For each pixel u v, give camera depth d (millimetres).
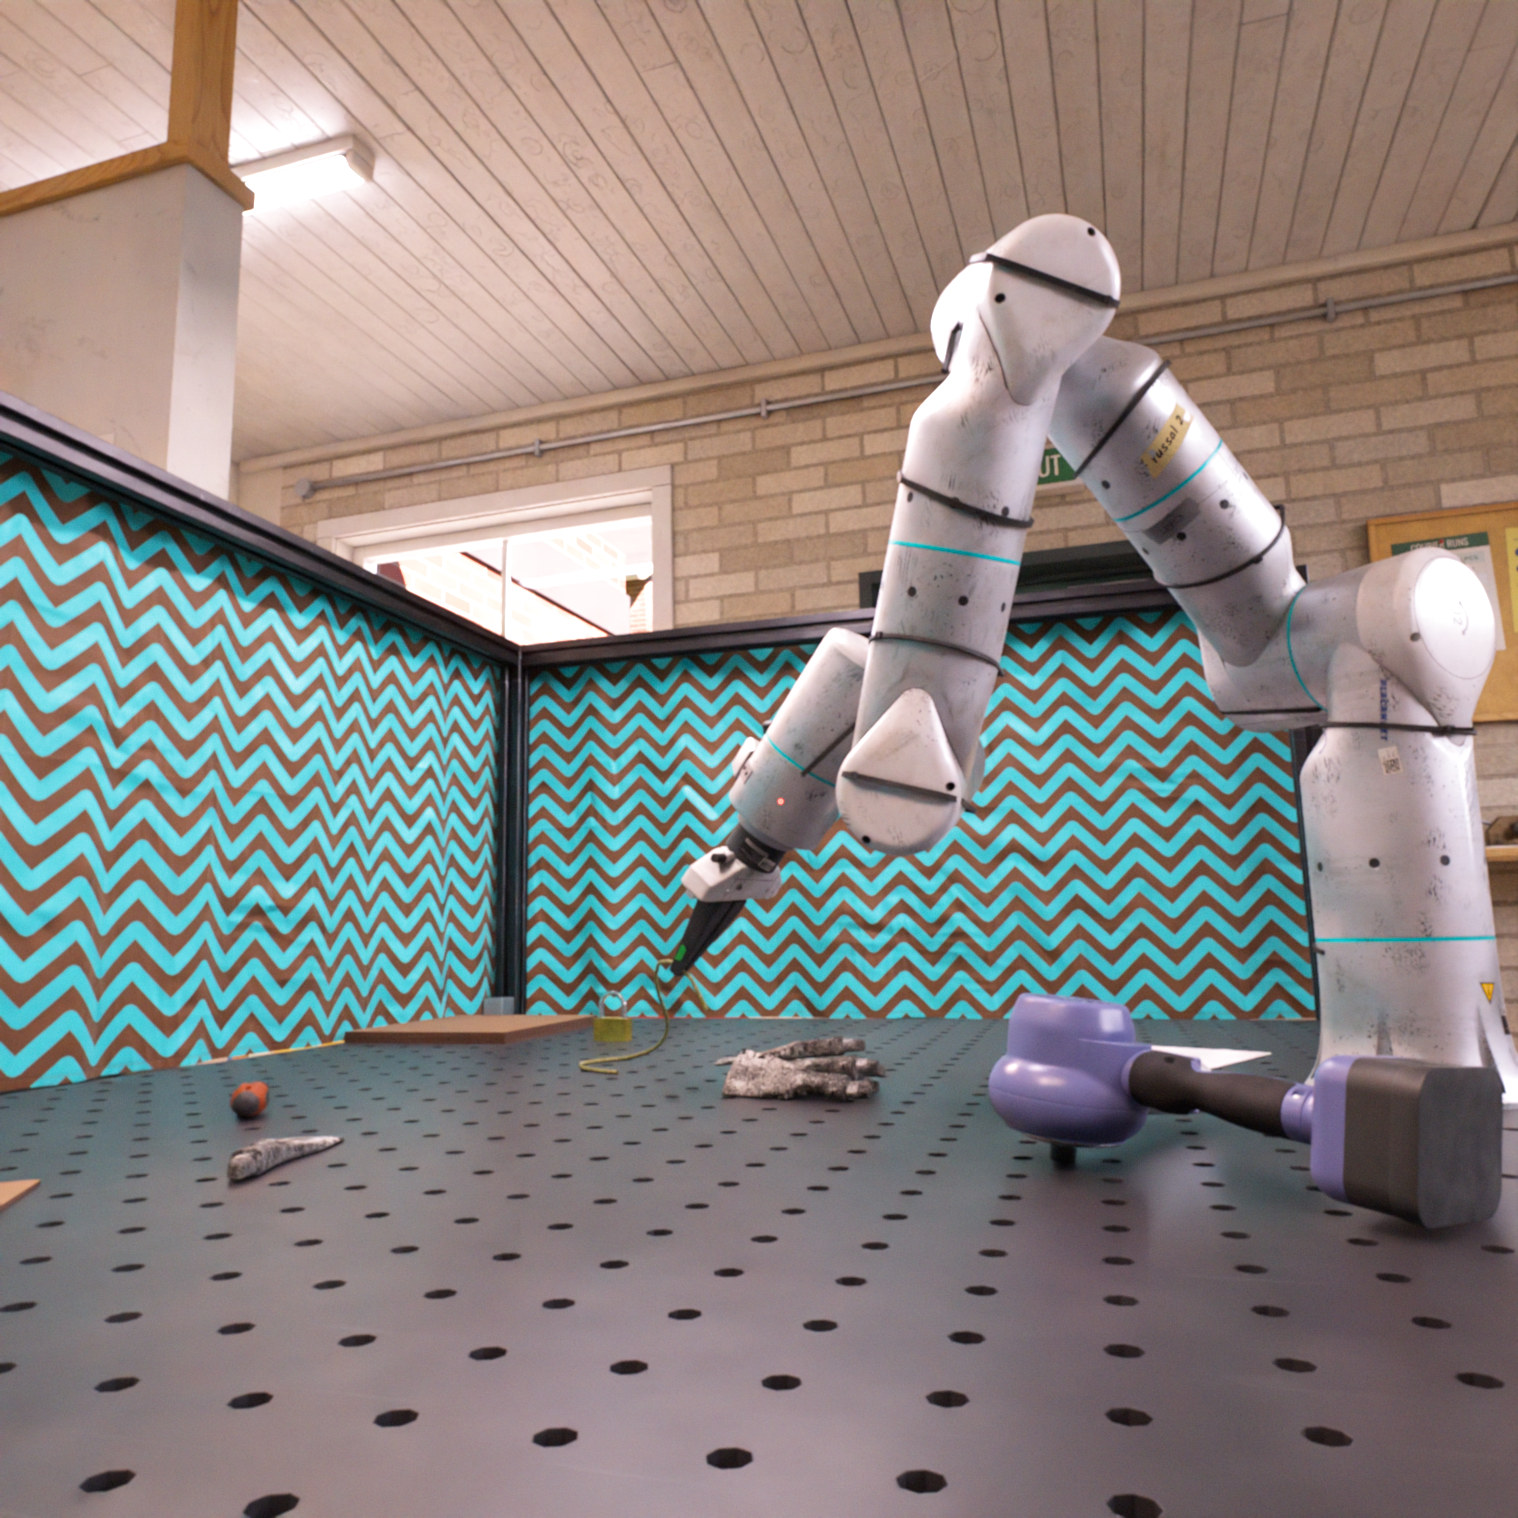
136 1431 316
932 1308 405
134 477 1193
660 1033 1553
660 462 3553
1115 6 2142
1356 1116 496
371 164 2495
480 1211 562
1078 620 1758
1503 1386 328
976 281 831
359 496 3922
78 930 1142
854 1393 332
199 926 1297
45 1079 1102
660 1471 286
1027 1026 644
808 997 1800
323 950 1497
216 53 1545
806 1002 1801
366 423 3812
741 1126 794
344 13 2125
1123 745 1710
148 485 1199
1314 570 2888
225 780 1364
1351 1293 413
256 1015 1386
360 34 2175
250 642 1419
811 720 1002
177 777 1287
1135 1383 336
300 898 1460
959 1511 264
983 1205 555
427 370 3465
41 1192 625
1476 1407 315
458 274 2967
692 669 1934
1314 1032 1391
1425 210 2778
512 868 1919
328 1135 790
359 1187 627
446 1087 1033
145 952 1236
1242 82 2342
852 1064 926
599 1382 344
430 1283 446
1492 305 2841
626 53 2238
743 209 2721
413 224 2756
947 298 917
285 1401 334
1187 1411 316
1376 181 2665
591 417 3660
